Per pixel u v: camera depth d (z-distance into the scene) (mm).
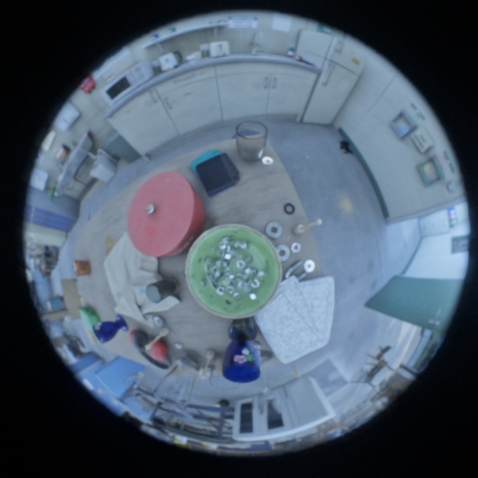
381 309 682
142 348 217
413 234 1081
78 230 1046
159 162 1165
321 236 1062
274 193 330
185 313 286
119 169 1178
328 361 854
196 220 259
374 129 681
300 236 315
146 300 283
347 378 729
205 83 545
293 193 330
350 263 1028
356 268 1020
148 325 273
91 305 258
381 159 832
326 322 256
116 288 282
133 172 1158
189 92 584
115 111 328
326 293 272
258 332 281
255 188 331
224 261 279
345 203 1111
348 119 964
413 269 779
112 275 282
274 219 320
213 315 287
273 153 348
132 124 586
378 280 993
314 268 304
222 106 867
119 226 316
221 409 524
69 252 970
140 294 253
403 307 442
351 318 941
